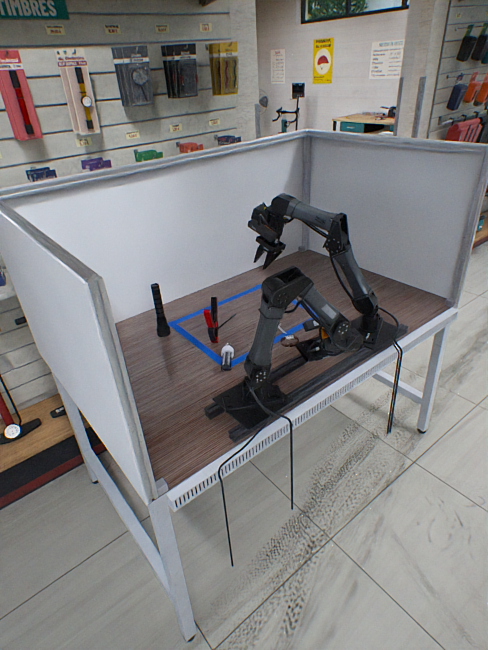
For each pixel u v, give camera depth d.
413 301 1.916
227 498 2.008
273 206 1.597
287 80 7.587
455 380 2.612
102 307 0.834
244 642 1.527
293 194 2.296
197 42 2.093
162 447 1.279
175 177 1.831
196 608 1.626
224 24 2.144
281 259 2.397
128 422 0.974
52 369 1.612
